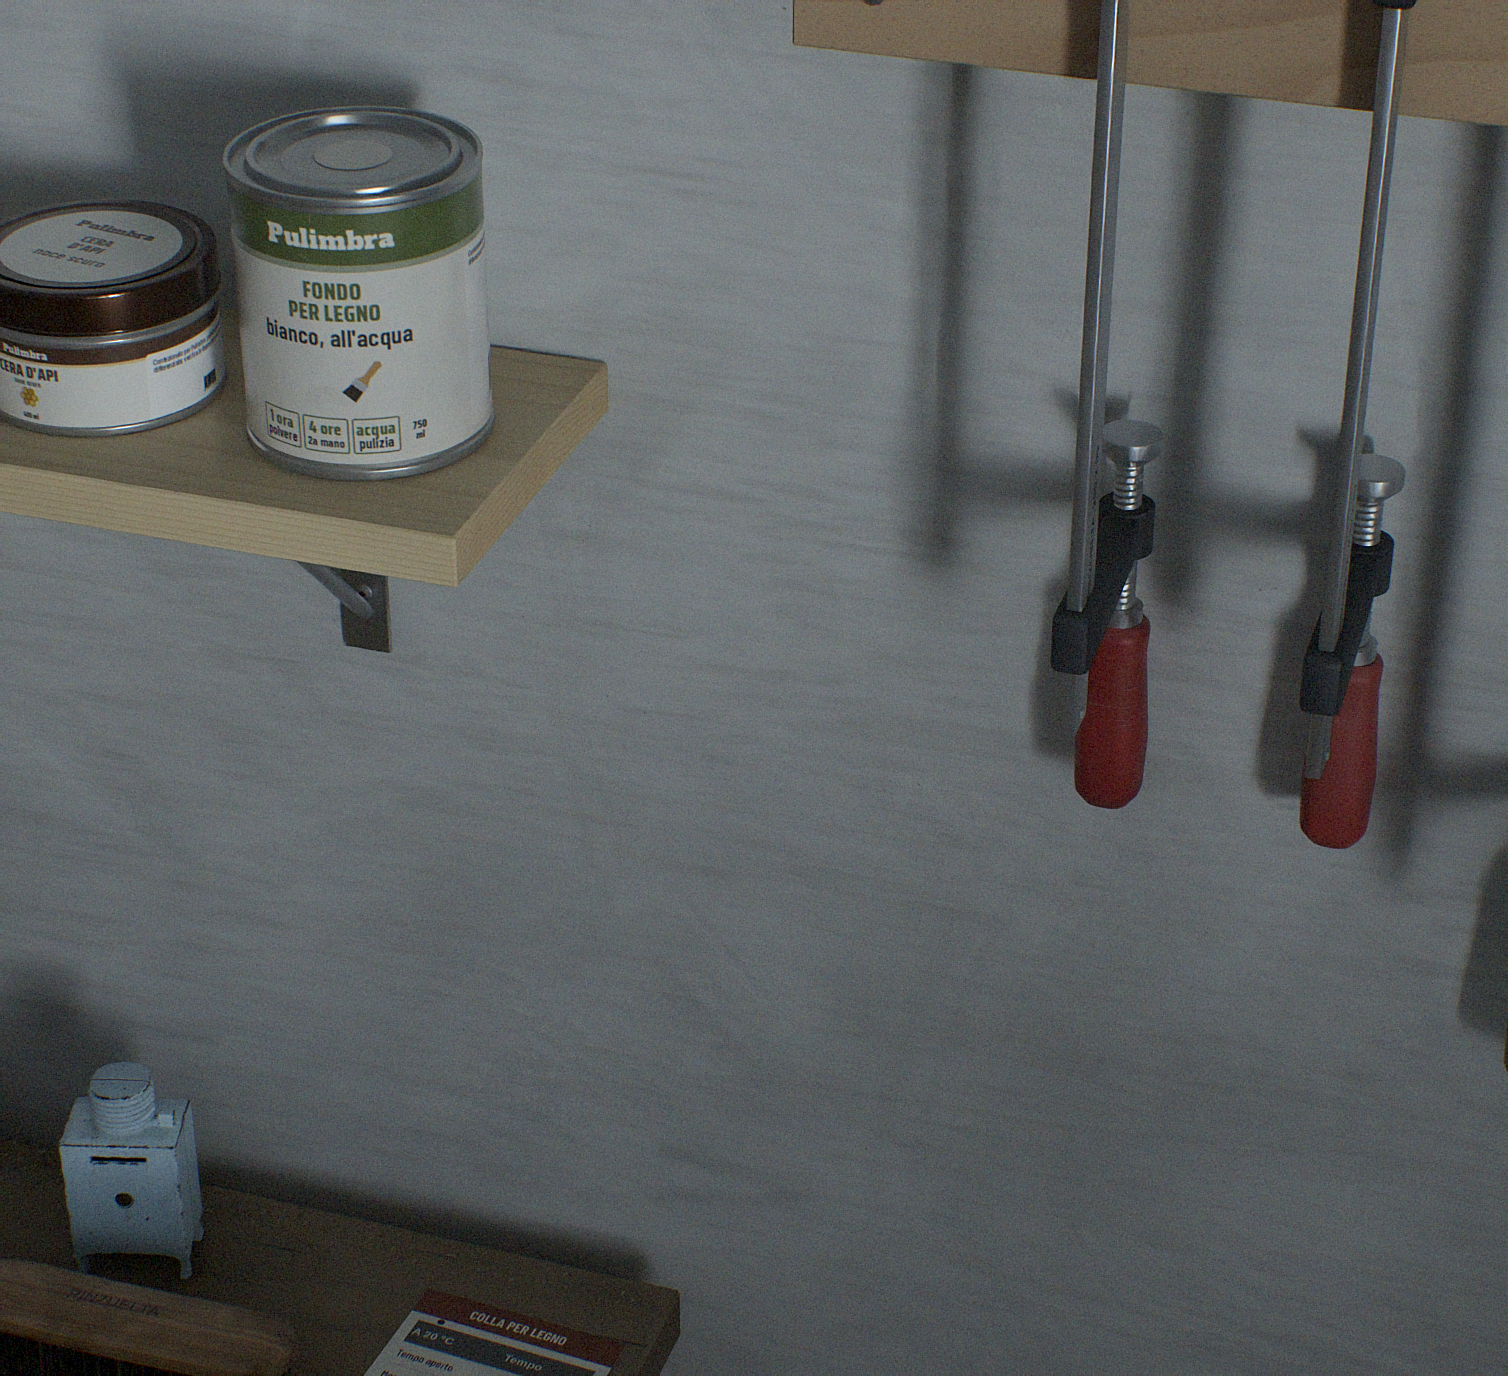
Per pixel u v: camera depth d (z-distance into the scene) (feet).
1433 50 3.535
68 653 4.982
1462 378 4.045
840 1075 4.916
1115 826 4.535
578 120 4.256
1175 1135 4.762
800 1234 5.093
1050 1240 4.934
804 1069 4.933
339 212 3.922
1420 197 3.949
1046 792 4.544
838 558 4.469
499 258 4.398
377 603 4.732
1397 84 3.525
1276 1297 4.858
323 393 4.049
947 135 4.107
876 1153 4.965
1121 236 4.105
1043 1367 5.072
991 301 4.205
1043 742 4.509
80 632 4.957
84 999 5.325
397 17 4.261
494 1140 5.203
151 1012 5.294
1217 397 4.177
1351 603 3.957
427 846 4.956
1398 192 3.954
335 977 5.129
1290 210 4.010
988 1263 4.995
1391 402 4.094
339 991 5.140
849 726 4.605
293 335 4.021
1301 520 4.221
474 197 4.038
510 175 4.326
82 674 4.990
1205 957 4.597
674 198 4.269
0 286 4.131
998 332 4.225
